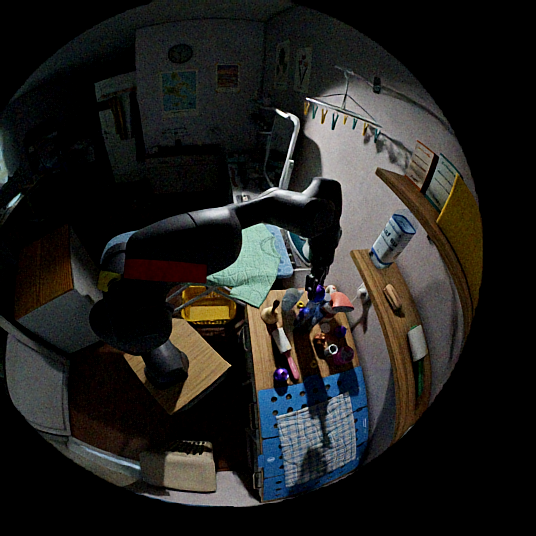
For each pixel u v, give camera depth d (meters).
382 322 0.420
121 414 1.077
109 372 1.318
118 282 0.296
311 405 0.575
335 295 0.726
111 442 0.856
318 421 0.518
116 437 0.908
